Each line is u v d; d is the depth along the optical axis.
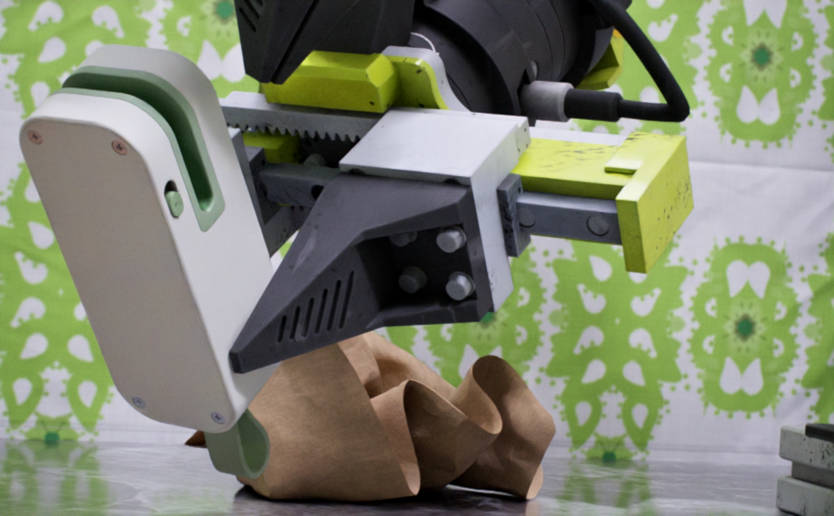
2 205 1.124
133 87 0.478
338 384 0.910
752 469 1.203
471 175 0.519
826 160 1.248
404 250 0.532
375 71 0.552
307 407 0.917
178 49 1.147
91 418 1.139
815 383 1.249
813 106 1.245
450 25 0.580
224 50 1.154
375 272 0.528
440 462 0.946
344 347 0.949
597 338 1.213
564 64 0.627
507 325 1.199
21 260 1.128
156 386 0.517
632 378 1.219
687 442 1.229
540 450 0.953
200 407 0.514
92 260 0.497
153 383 0.517
